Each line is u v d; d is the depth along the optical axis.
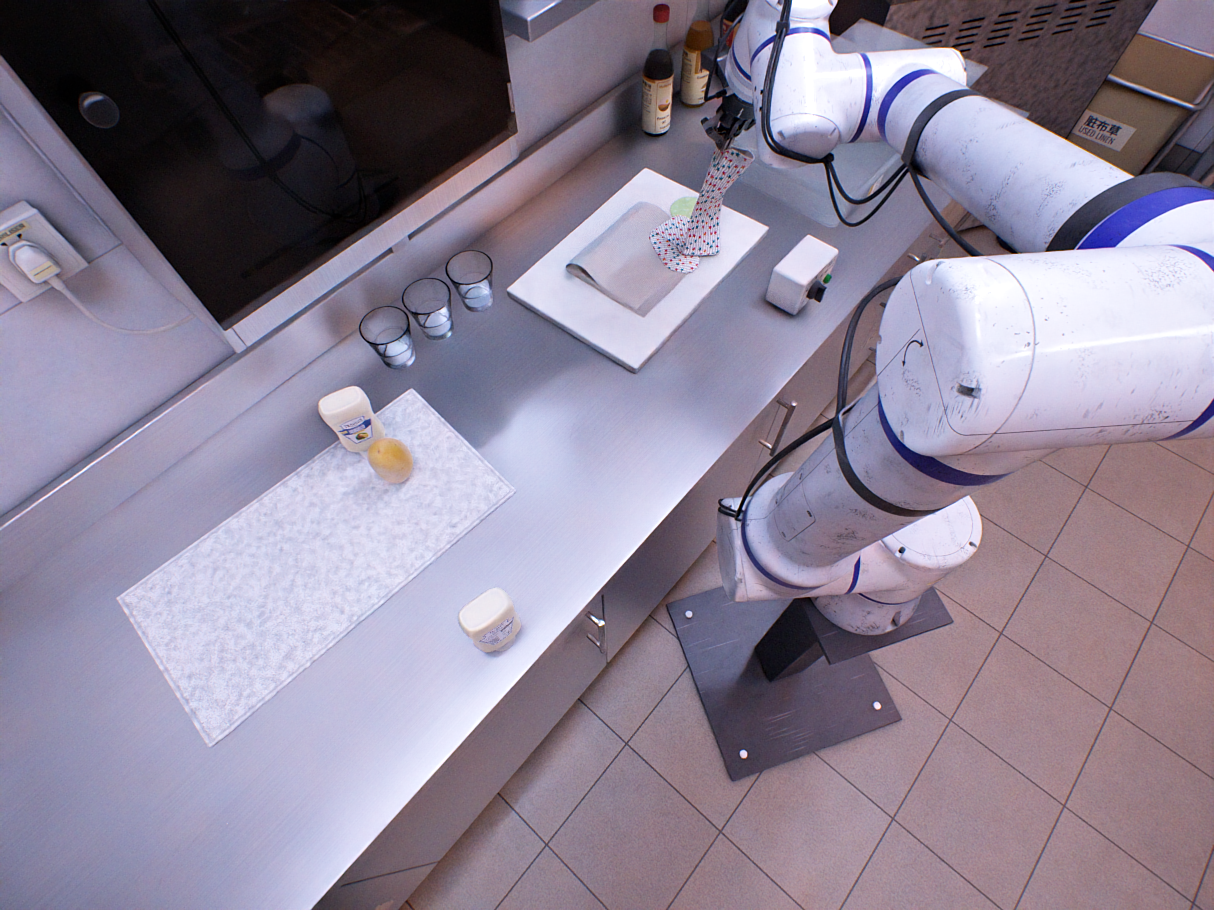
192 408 1.059
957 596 1.822
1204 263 0.350
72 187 0.753
